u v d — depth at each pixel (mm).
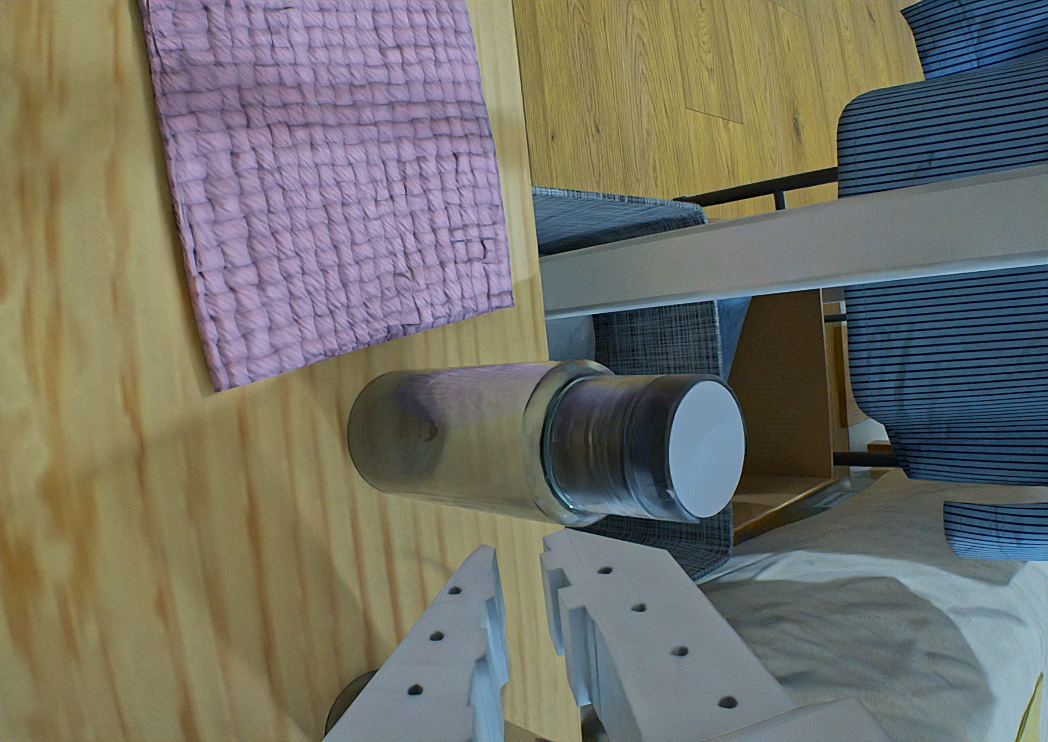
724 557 657
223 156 166
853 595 732
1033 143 583
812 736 53
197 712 161
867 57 1898
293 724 177
